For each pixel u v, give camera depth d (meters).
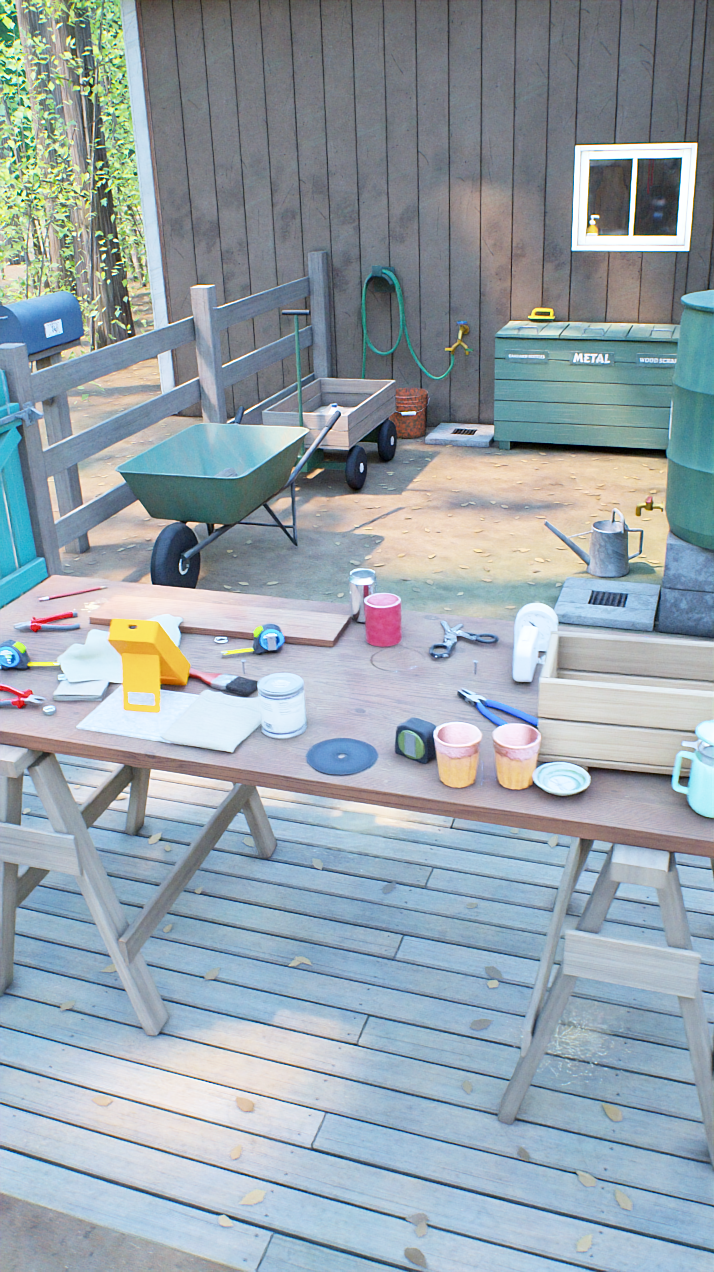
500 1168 2.037
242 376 6.171
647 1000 2.422
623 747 1.843
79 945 2.666
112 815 3.181
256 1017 2.424
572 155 6.234
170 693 2.215
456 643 2.390
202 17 6.582
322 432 5.349
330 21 6.346
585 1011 2.400
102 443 4.841
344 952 2.608
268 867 2.928
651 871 1.697
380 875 2.878
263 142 6.782
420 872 2.883
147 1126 2.157
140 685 2.134
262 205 6.958
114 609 2.590
